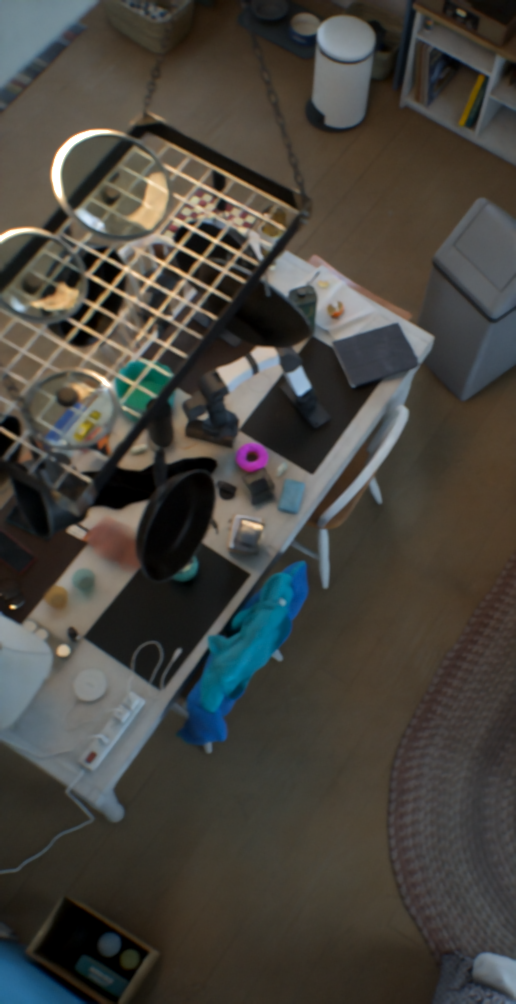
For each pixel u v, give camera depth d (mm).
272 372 3574
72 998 3004
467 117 4947
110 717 3066
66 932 3517
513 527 4264
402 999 3535
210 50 5117
